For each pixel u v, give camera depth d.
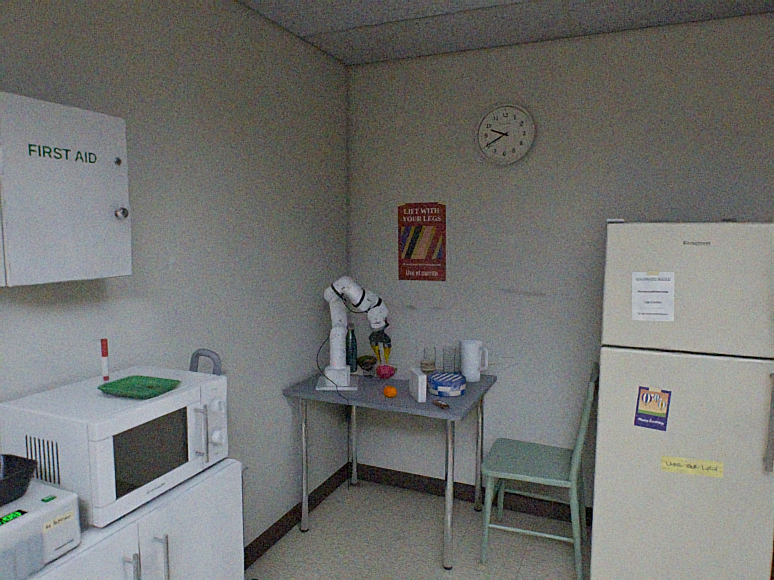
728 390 1.956
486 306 2.956
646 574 2.127
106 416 1.338
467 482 3.098
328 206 3.018
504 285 2.906
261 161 2.451
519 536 2.752
